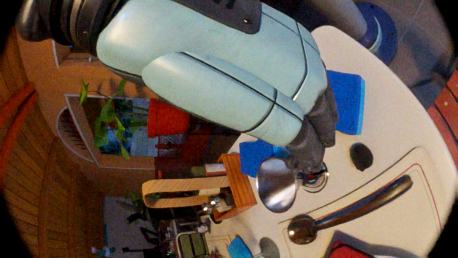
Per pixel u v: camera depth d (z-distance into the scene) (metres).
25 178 0.566
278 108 0.051
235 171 0.340
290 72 0.052
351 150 0.150
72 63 0.864
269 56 0.050
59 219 1.009
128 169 2.358
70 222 1.220
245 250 0.299
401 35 0.387
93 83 1.064
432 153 0.059
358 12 0.424
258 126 0.053
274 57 0.051
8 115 0.364
